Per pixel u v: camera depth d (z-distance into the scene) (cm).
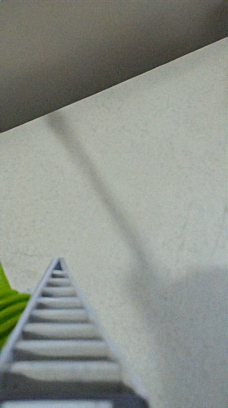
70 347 8.0
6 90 32.0
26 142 29.2
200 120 28.8
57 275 12.8
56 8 28.5
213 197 25.0
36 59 31.0
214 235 23.6
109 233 24.3
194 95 30.2
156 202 25.2
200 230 23.8
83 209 25.5
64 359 8.0
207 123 28.5
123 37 33.4
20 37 29.0
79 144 28.6
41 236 24.7
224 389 19.1
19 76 31.5
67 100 36.0
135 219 24.7
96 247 23.9
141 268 22.9
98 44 32.7
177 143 27.8
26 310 9.7
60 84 34.1
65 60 32.4
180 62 32.5
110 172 26.9
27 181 27.2
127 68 36.4
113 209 25.3
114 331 21.0
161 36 35.4
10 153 28.8
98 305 21.9
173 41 36.6
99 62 34.3
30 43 29.7
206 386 19.2
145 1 31.7
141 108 30.0
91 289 22.4
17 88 32.3
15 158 28.5
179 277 22.3
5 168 28.0
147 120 29.3
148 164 27.0
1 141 29.5
